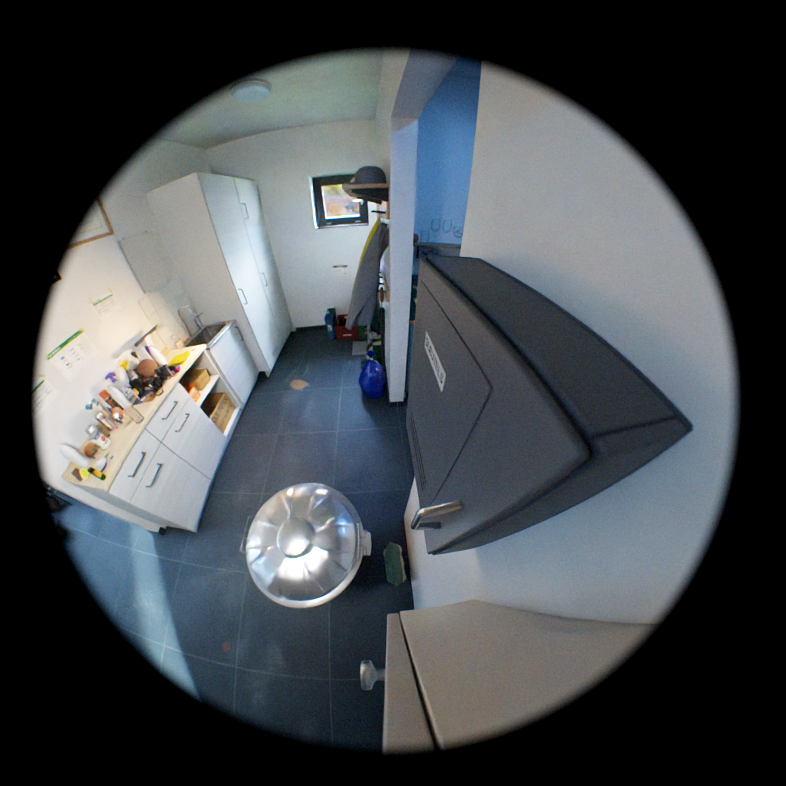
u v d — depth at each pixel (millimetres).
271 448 1864
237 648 815
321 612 1031
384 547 1325
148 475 940
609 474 66
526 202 132
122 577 921
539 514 107
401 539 1361
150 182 948
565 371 73
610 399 62
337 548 738
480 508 118
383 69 624
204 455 1470
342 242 2496
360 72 724
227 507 1460
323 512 830
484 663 80
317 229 2325
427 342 221
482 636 120
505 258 179
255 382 2501
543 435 68
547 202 112
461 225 1566
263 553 701
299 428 2027
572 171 83
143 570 1006
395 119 659
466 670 76
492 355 100
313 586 642
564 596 113
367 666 146
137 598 858
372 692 722
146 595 893
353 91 947
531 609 146
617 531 85
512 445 87
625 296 78
